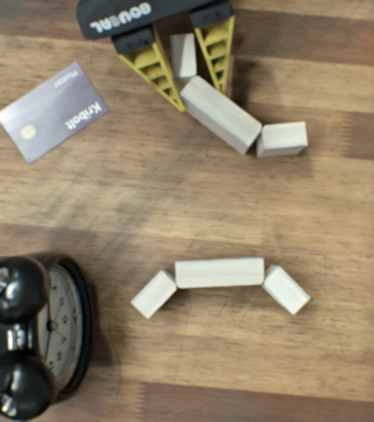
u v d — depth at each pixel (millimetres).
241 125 496
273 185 544
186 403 533
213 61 492
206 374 534
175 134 546
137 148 546
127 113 547
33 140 545
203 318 537
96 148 546
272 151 513
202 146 546
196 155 545
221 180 544
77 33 551
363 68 549
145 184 544
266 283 489
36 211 542
